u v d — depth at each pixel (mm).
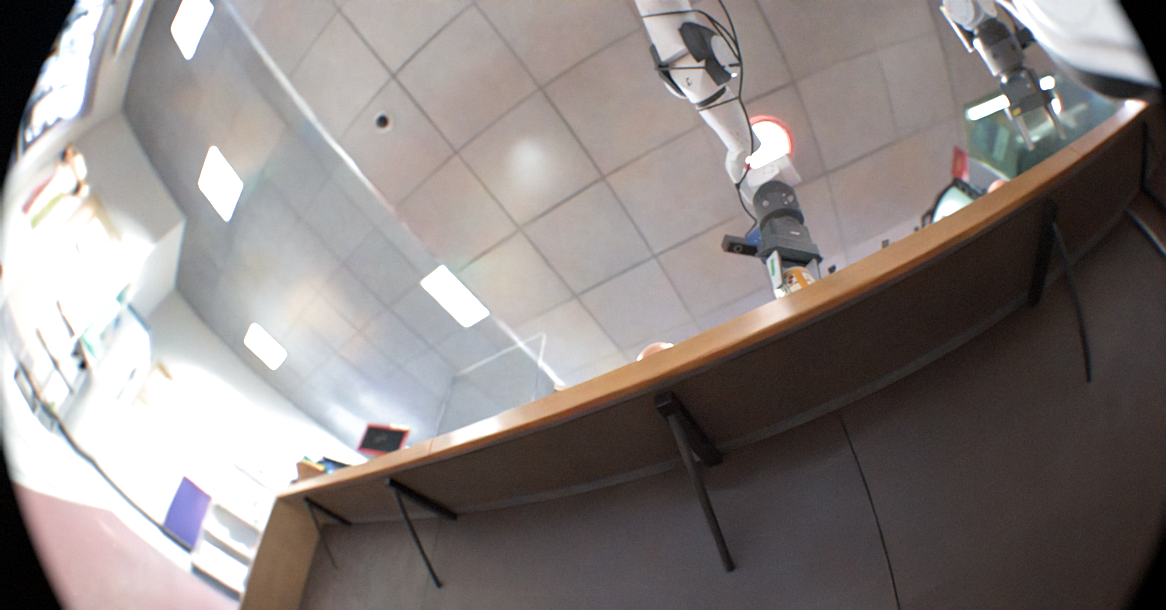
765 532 508
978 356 434
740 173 661
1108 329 208
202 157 2046
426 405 4203
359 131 1793
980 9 216
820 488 503
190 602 666
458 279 2484
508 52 1573
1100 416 178
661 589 531
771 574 454
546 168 1995
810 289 440
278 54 1367
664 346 599
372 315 3303
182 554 1602
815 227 2142
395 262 2910
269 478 3717
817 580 405
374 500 953
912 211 1974
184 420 2787
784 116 1720
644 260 2368
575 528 714
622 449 648
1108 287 224
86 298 1059
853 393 547
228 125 1921
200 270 2915
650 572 565
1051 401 281
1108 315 214
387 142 1856
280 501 1196
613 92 1715
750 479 589
